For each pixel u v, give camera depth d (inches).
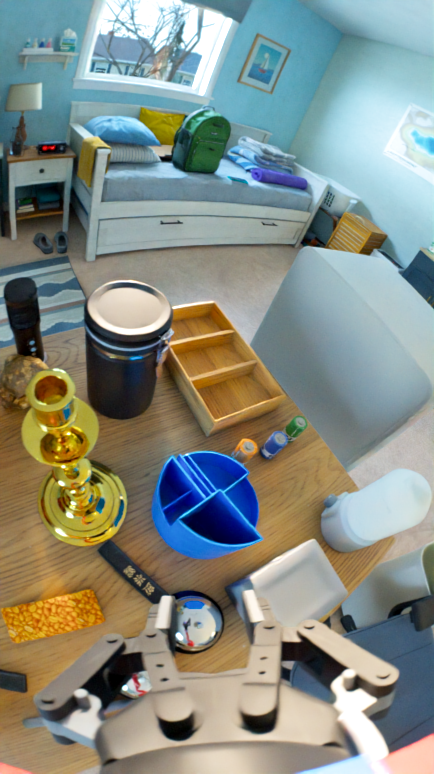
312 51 77.14
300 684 19.39
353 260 32.85
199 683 3.25
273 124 103.94
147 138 63.94
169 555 14.07
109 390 15.58
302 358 35.59
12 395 14.93
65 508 13.12
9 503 12.64
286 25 64.07
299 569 12.95
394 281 33.93
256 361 22.39
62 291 62.62
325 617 13.92
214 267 87.04
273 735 2.15
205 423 18.71
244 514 16.42
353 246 99.23
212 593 13.45
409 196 88.40
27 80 47.83
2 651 8.08
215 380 21.13
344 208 100.60
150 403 18.84
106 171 56.13
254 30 63.32
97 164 52.81
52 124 63.93
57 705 2.30
